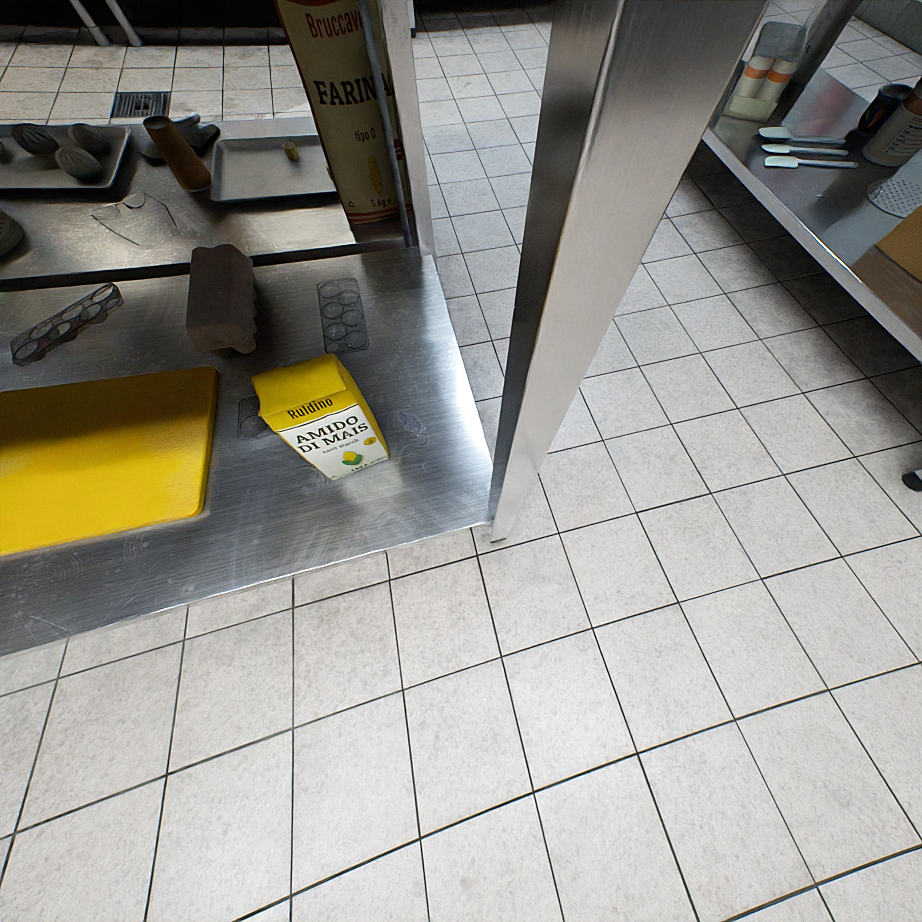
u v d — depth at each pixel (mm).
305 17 617
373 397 657
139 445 586
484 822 578
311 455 490
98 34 1602
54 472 563
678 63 87
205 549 533
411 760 608
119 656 662
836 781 618
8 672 652
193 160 894
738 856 575
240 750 608
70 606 499
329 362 421
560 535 775
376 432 522
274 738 615
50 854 560
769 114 1126
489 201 1290
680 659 682
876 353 1021
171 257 824
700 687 664
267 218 896
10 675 650
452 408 652
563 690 654
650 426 902
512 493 403
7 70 1498
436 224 1227
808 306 1095
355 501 570
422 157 660
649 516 799
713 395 948
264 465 593
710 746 629
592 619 705
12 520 531
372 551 537
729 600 730
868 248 900
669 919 545
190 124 1008
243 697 638
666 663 678
